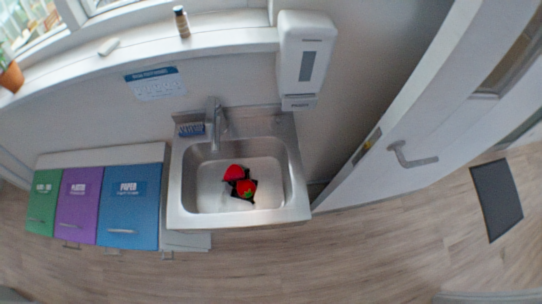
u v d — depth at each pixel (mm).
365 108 758
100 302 967
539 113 977
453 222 1345
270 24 441
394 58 541
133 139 759
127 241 591
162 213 674
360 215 1391
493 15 153
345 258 1252
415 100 320
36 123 534
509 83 308
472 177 1534
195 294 1107
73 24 370
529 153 1713
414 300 1080
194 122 694
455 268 1161
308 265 1232
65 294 917
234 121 701
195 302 1081
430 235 1306
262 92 632
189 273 1170
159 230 634
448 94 312
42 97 444
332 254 1266
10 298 501
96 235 591
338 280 1183
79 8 362
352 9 404
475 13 159
